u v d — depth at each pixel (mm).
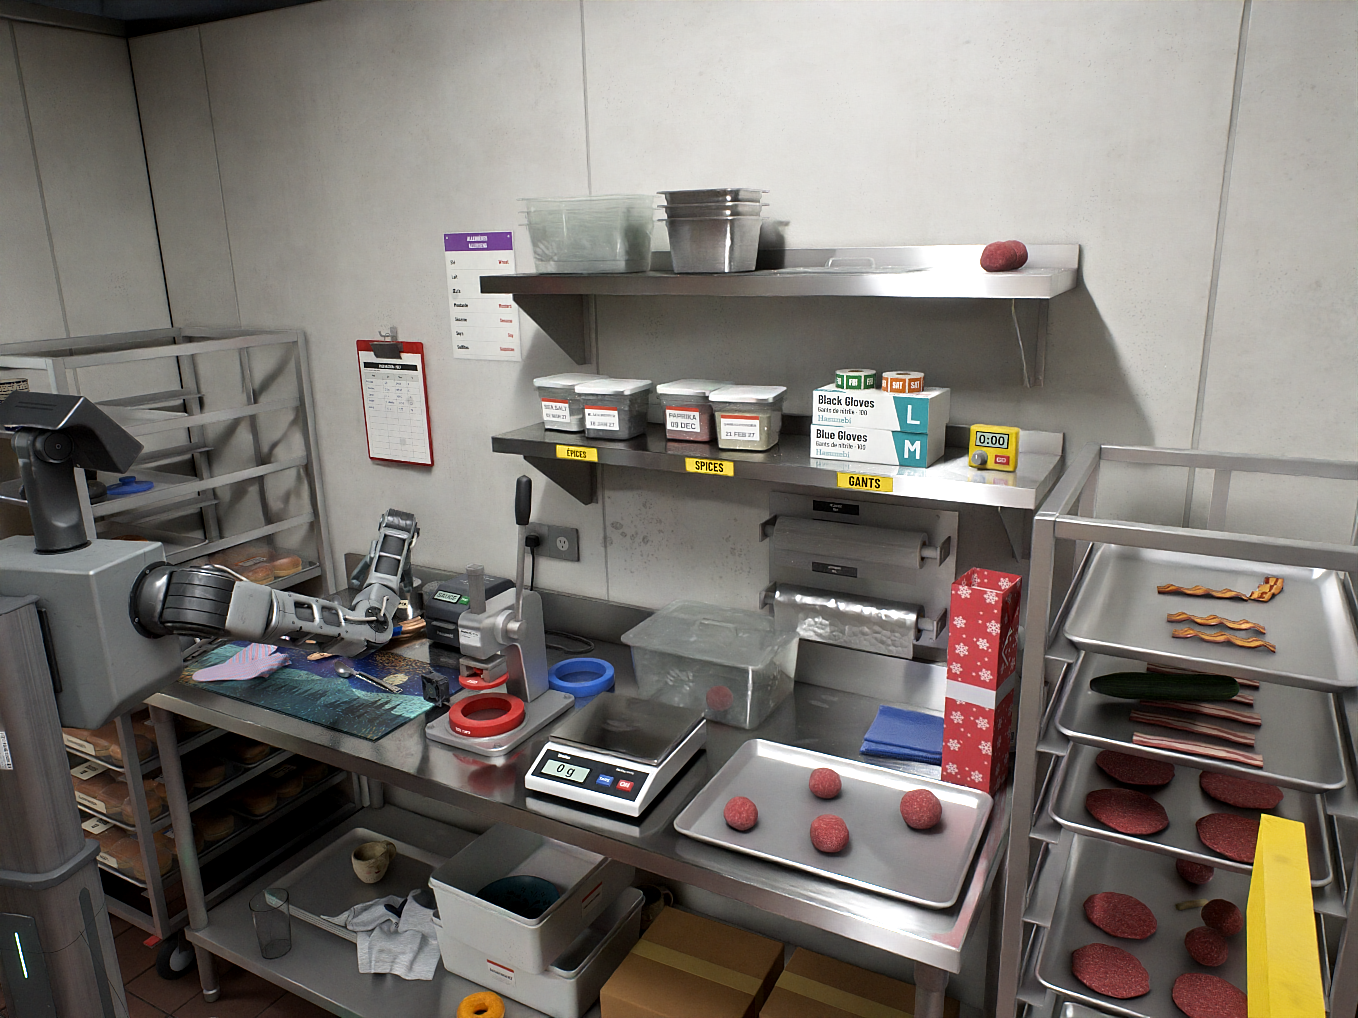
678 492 2193
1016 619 1652
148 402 2785
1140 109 1583
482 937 2072
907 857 1521
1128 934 1488
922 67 1728
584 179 2116
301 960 2293
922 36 1716
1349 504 1574
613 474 2269
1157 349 1655
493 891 2233
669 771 1724
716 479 2137
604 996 1963
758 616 2170
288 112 2490
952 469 1671
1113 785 1429
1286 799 1385
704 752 1847
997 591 1675
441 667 2237
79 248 2666
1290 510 1617
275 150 2544
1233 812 1357
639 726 1799
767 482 2078
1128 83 1582
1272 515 1631
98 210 2700
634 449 1890
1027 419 1786
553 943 2041
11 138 2490
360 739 1926
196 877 2374
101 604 1474
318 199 2512
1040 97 1649
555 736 1770
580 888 2084
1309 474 1465
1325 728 1291
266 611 1619
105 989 1592
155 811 2488
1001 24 1651
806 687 2103
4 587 1495
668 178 2019
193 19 2574
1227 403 1624
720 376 2071
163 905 2458
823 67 1812
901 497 1940
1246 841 1272
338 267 2536
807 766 1786
